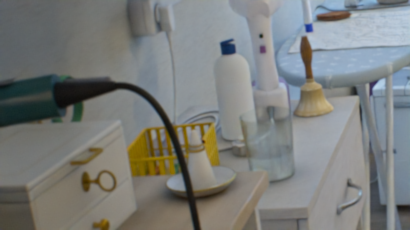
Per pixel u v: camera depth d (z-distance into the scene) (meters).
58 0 1.409
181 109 1.939
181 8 1.979
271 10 1.749
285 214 1.339
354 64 2.032
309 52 1.793
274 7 1.761
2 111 0.765
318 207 1.421
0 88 0.767
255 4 1.736
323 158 1.539
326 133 1.677
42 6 1.357
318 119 1.774
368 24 2.486
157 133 1.554
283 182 1.443
